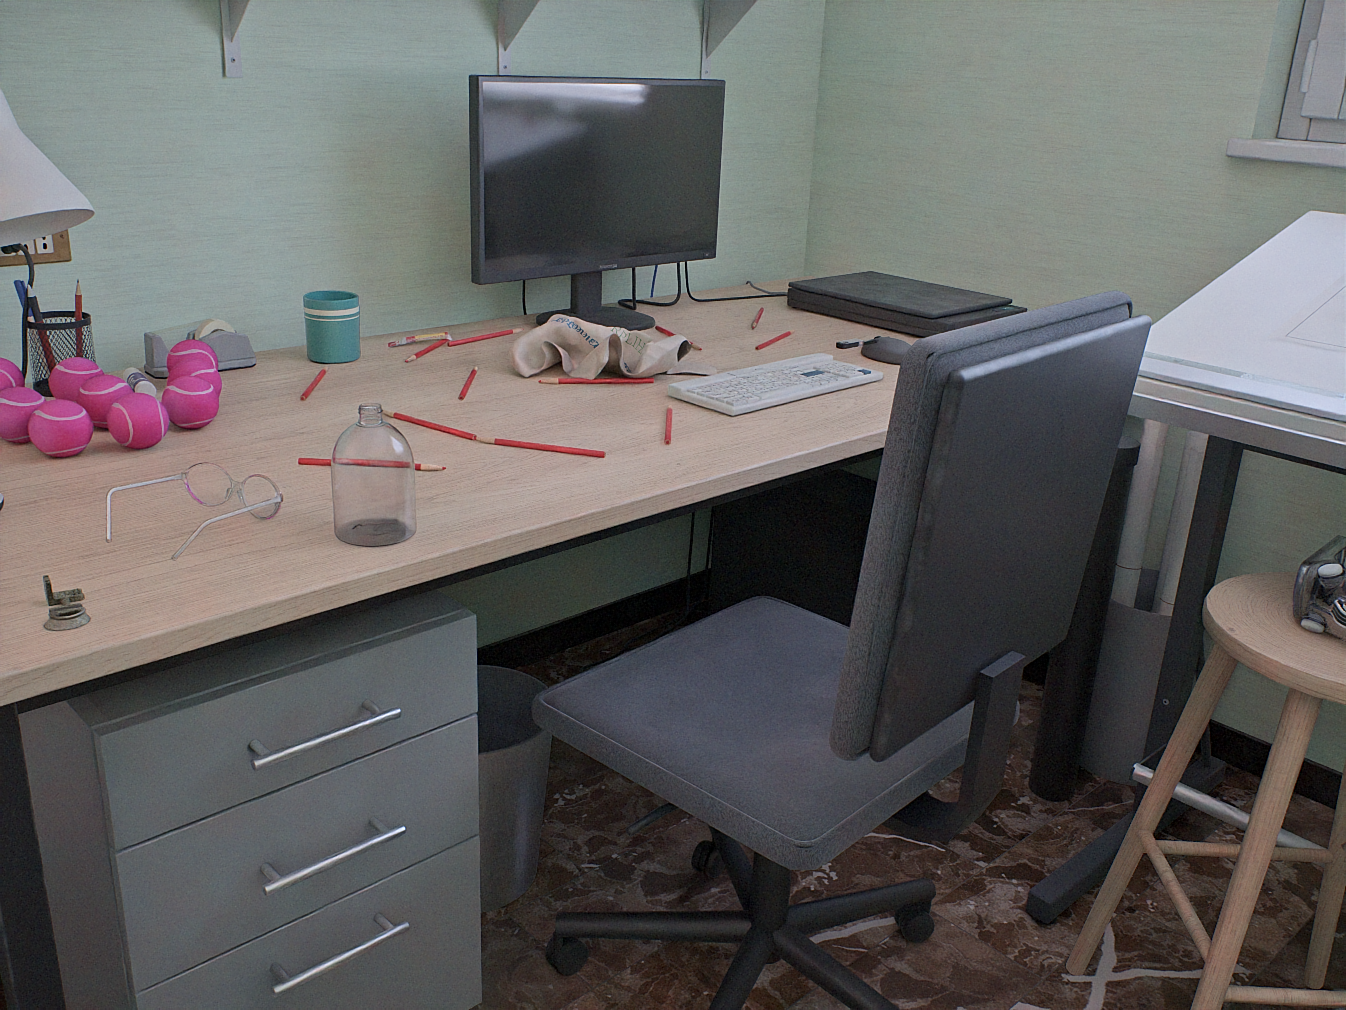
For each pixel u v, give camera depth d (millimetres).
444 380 1811
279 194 1915
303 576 1147
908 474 1086
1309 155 1968
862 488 2530
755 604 1767
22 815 1043
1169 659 1947
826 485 2537
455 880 1506
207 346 1703
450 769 1447
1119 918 1879
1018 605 1311
